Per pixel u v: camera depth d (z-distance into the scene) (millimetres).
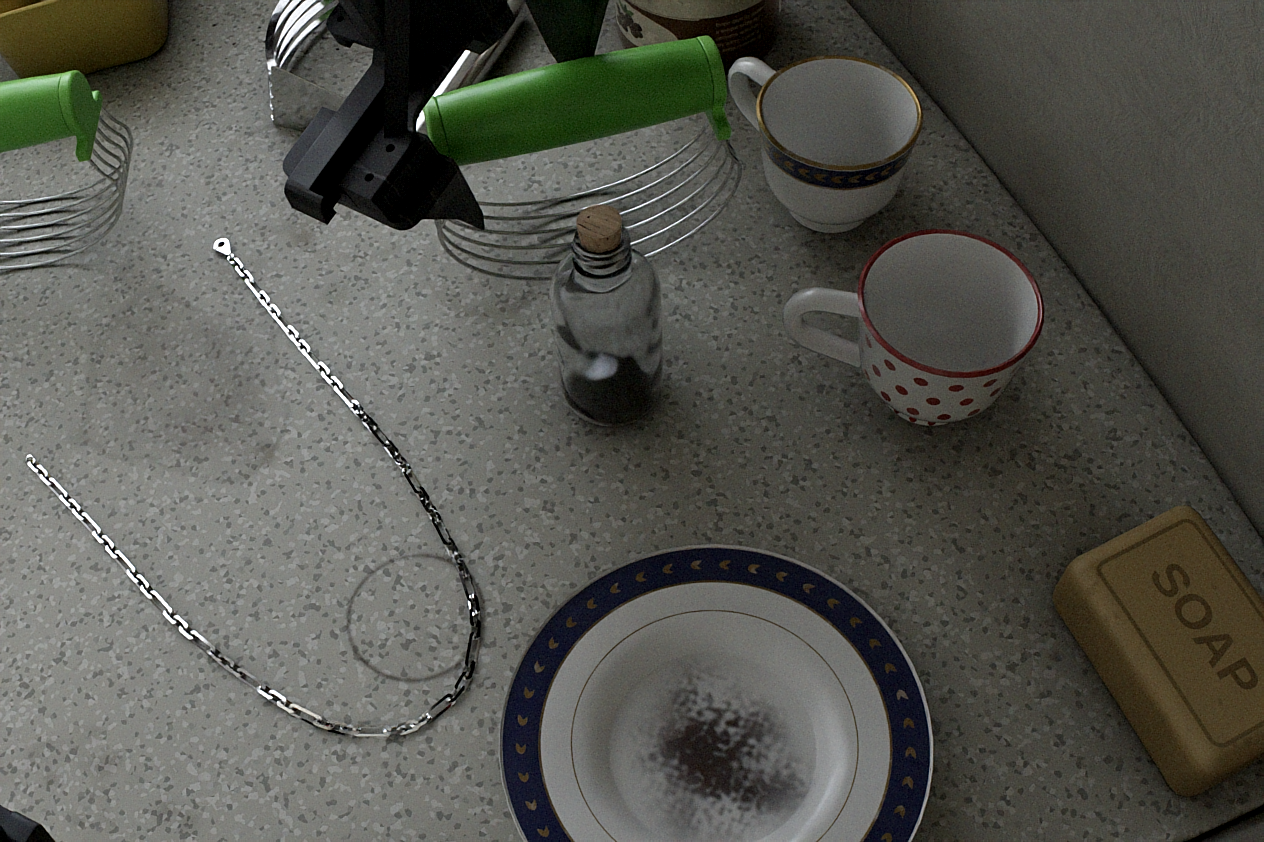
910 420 441
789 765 384
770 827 375
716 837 379
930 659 394
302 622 470
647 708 408
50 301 598
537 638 421
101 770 459
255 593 482
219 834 434
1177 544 356
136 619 491
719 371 477
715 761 389
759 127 473
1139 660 343
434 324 528
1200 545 353
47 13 641
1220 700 327
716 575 415
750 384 470
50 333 587
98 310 586
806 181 463
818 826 363
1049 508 407
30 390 571
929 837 364
